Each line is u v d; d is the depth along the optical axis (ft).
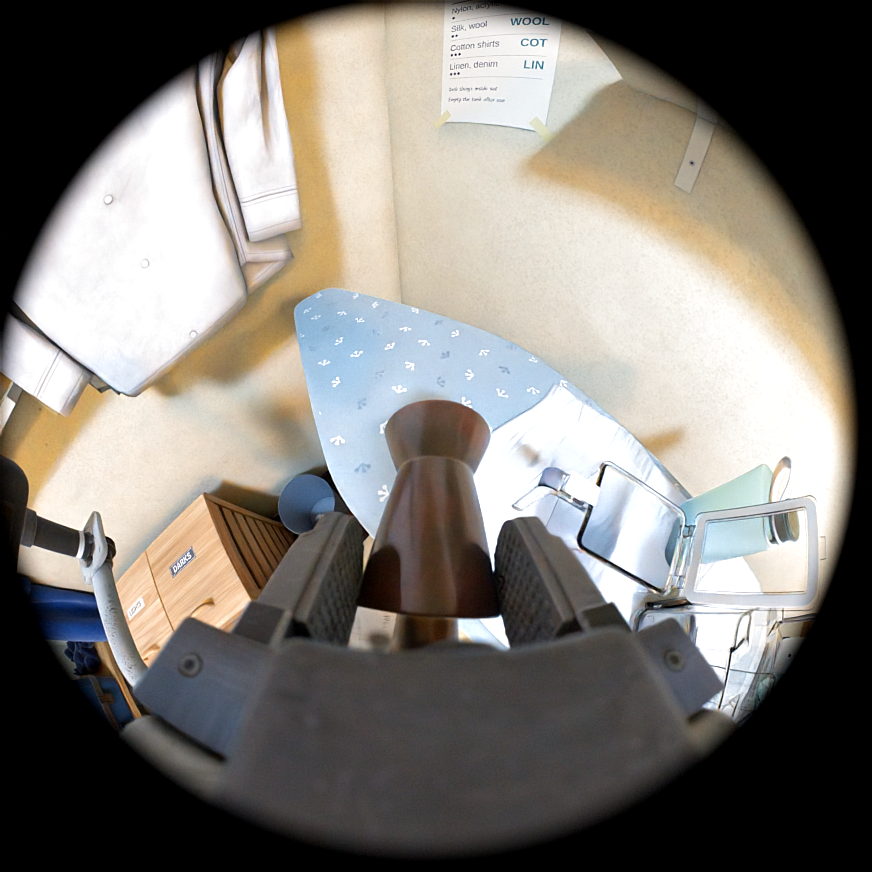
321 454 3.413
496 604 0.260
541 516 0.916
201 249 0.650
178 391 1.406
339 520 0.250
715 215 0.381
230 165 0.495
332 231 1.519
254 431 2.270
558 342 1.510
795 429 0.430
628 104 0.290
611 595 0.739
